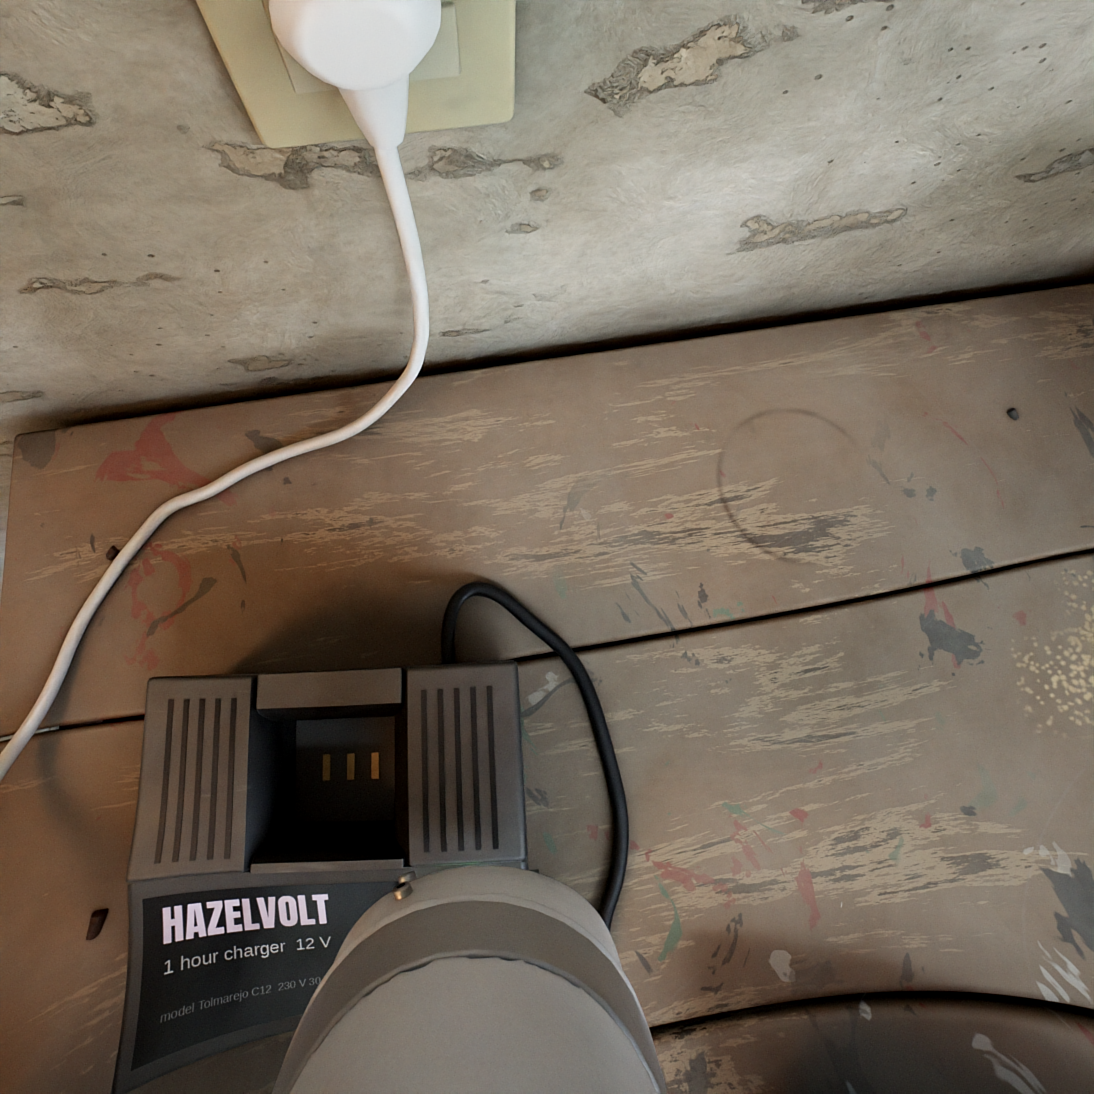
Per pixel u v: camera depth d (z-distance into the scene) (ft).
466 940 0.414
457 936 0.420
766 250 1.093
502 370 1.250
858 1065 0.908
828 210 1.009
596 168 0.832
